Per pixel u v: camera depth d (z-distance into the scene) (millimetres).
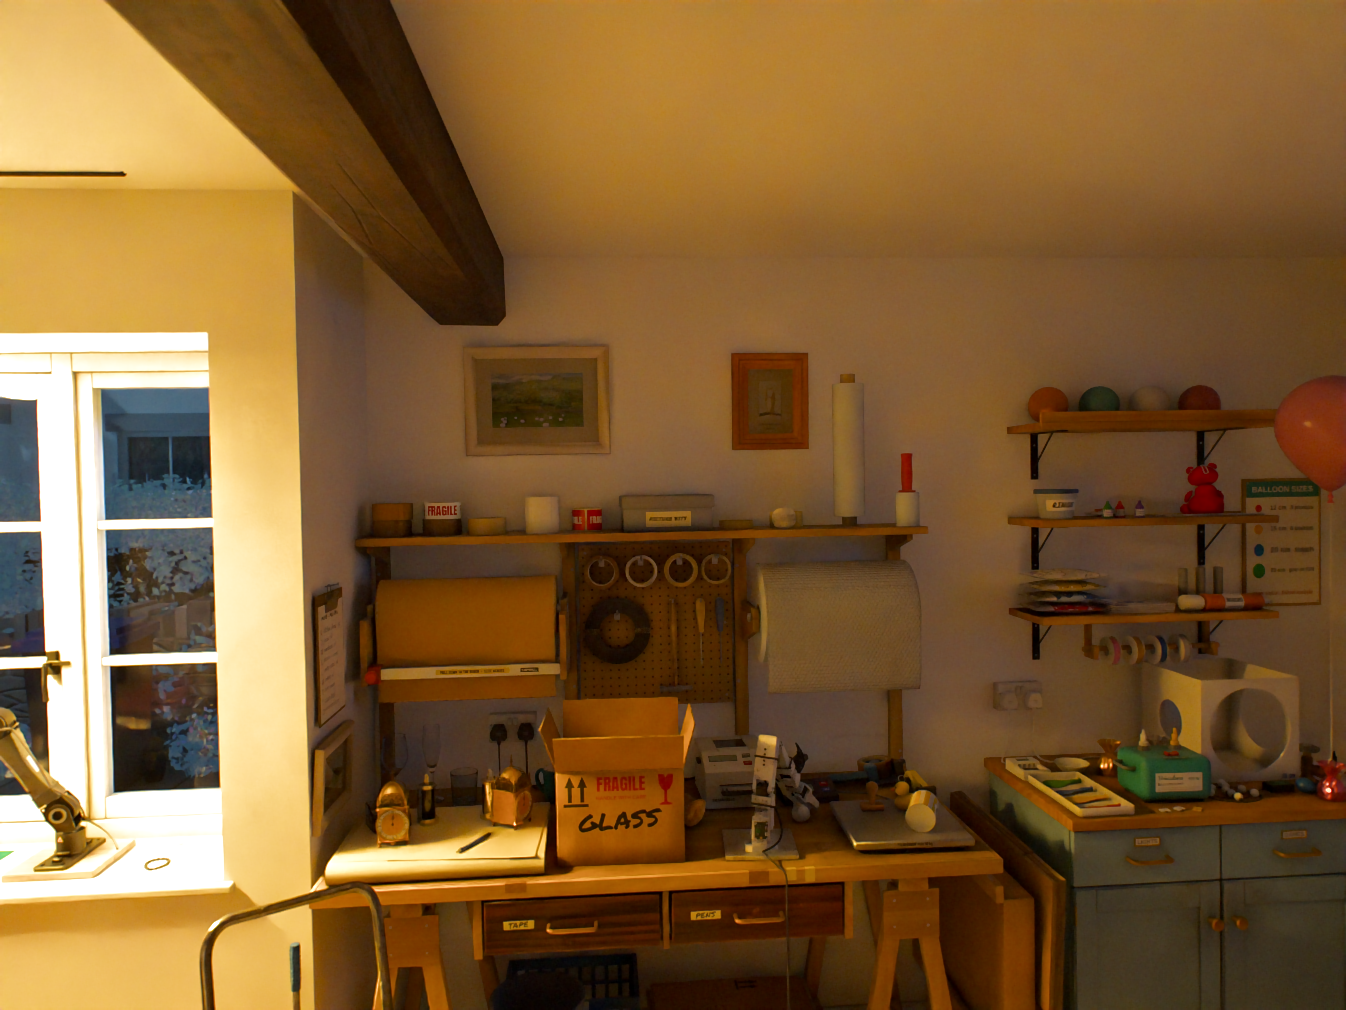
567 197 2276
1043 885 2330
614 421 2899
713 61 1552
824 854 2304
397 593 2620
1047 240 2778
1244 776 2728
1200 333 3040
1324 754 3103
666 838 2267
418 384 2850
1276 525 3062
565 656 2593
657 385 2907
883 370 2961
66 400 2439
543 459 2884
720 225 2550
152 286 2162
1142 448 3033
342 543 2545
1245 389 3056
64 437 2440
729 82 1635
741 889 2215
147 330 2163
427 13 1377
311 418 2294
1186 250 2934
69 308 2149
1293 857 2506
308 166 1418
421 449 2855
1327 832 2512
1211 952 2489
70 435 2441
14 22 1382
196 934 2200
